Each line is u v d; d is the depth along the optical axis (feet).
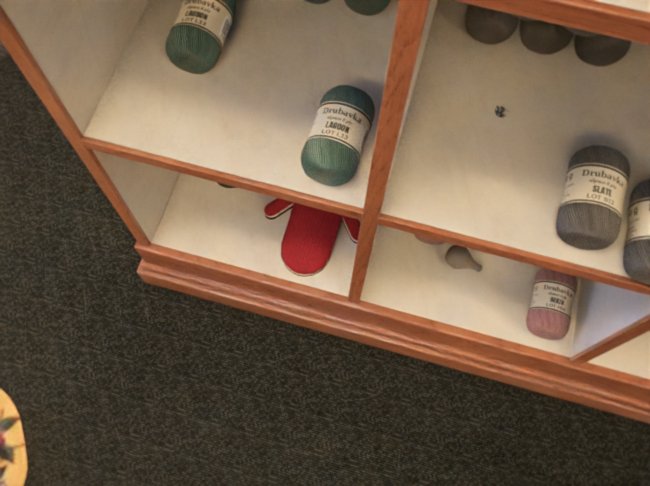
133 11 2.689
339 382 3.857
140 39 2.721
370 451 3.712
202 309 4.015
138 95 2.617
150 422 3.759
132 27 2.718
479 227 2.417
